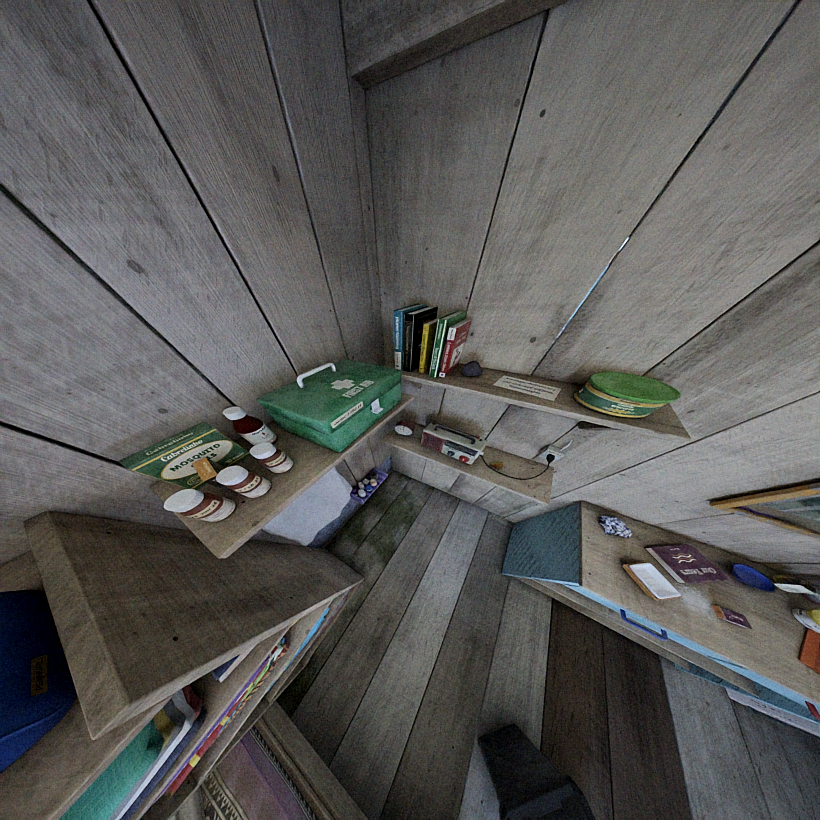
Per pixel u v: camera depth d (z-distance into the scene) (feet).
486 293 1.793
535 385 1.968
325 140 1.229
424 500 5.874
